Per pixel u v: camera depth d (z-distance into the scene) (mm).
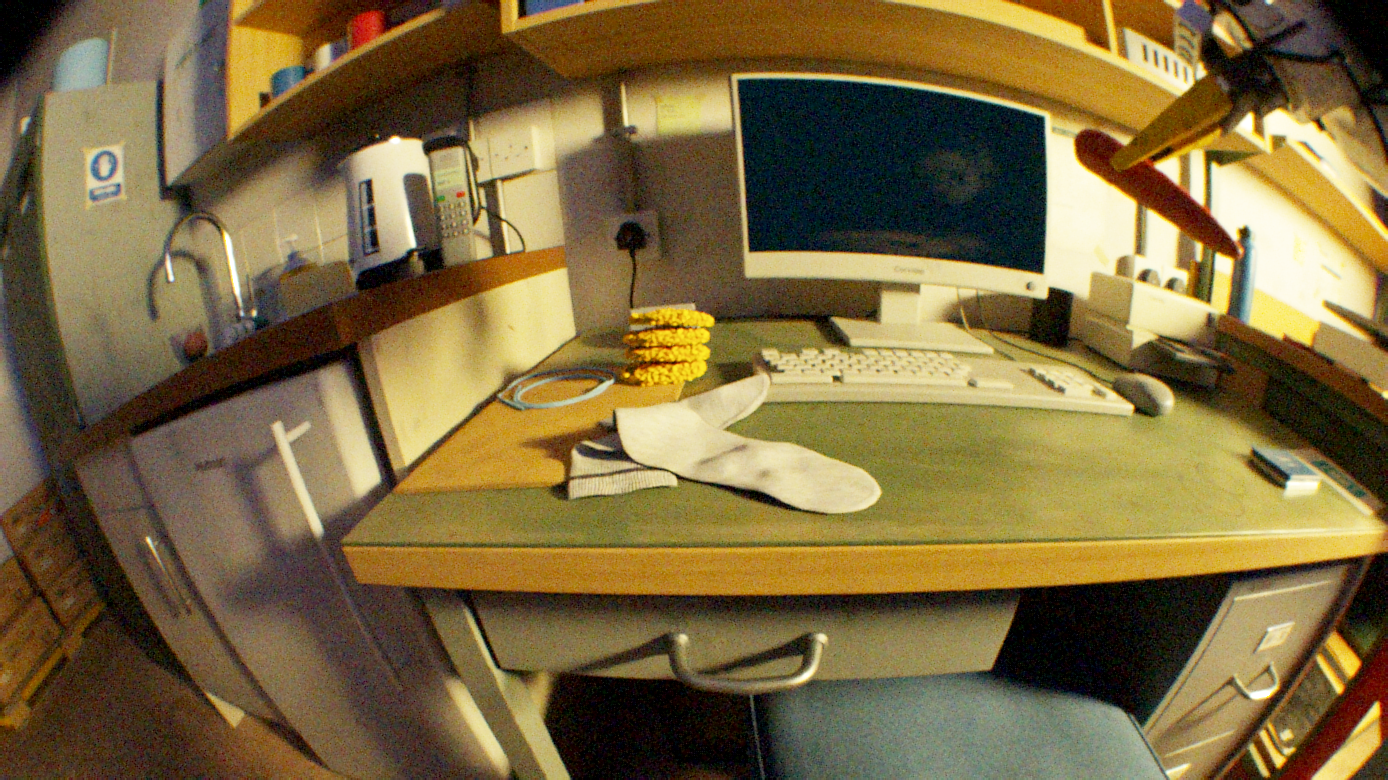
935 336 644
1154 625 415
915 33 424
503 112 672
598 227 801
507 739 465
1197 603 342
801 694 511
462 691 592
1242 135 268
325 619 539
